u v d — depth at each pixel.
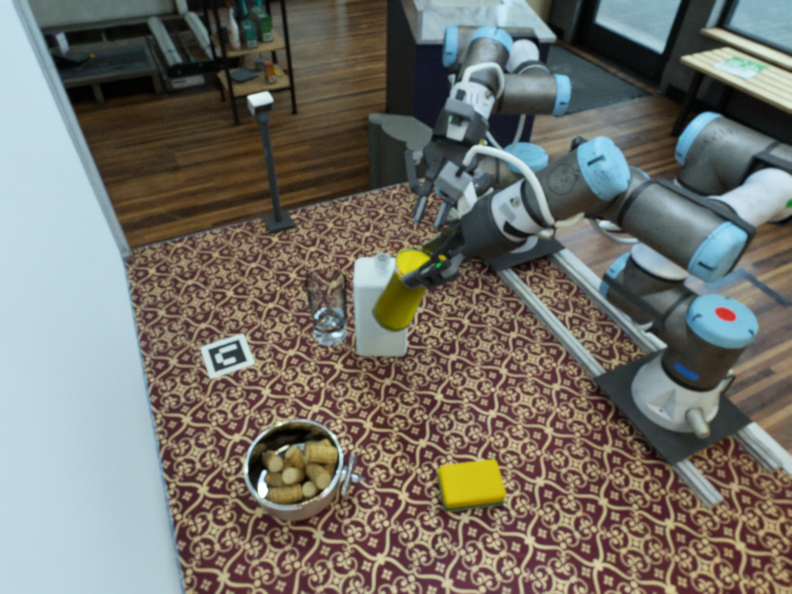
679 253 0.565
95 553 0.429
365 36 4.552
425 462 0.850
